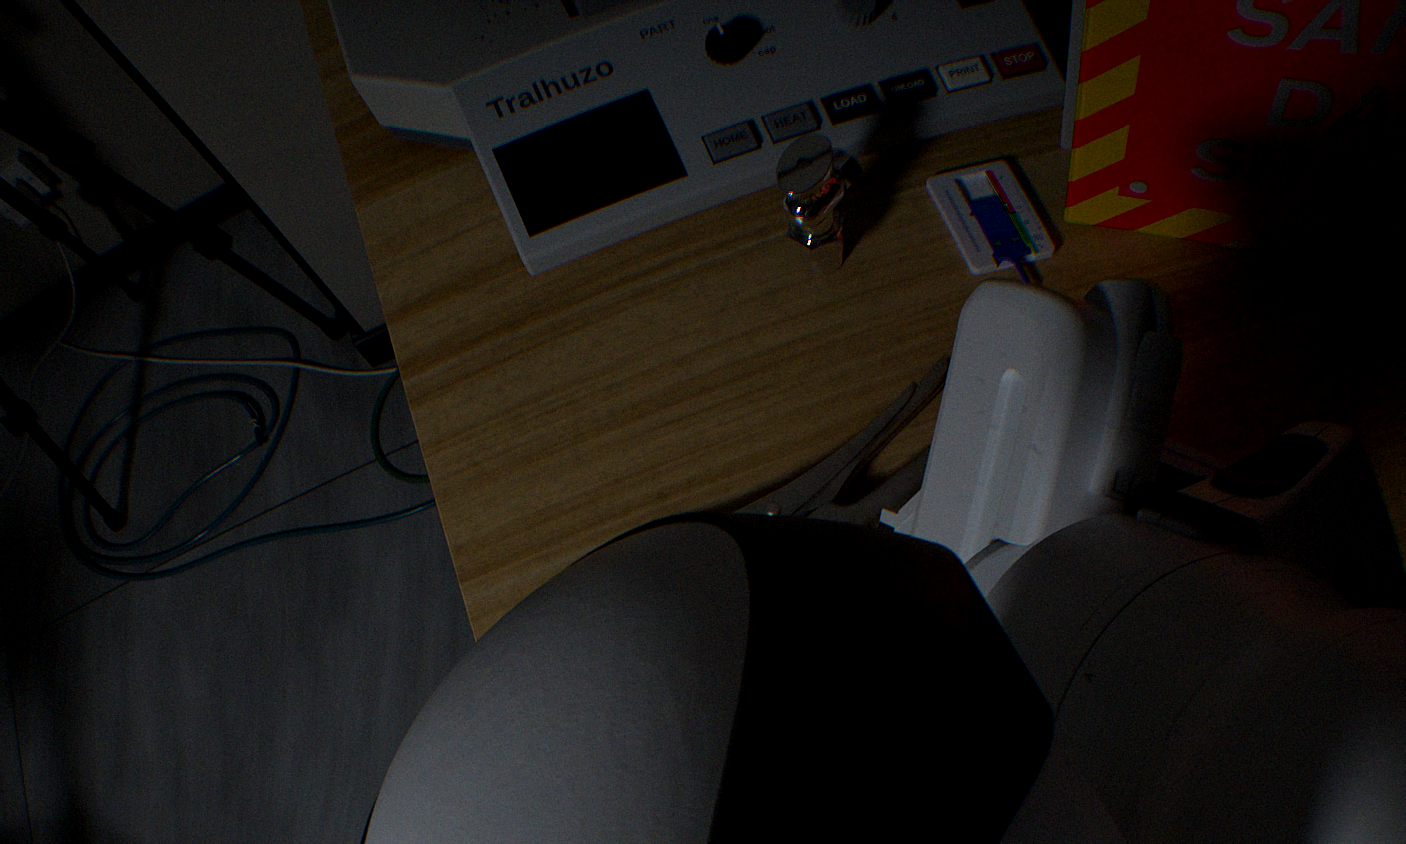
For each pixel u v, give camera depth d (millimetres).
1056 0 486
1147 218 445
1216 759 166
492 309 541
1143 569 207
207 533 1470
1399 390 417
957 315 478
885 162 498
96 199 1435
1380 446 417
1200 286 449
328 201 1137
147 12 806
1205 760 168
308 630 1408
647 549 134
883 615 116
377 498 1411
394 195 570
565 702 120
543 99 488
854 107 468
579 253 516
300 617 1414
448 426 536
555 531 513
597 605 129
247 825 1392
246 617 1437
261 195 1095
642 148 489
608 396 516
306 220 1155
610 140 489
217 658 1440
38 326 1630
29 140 971
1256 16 306
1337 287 430
